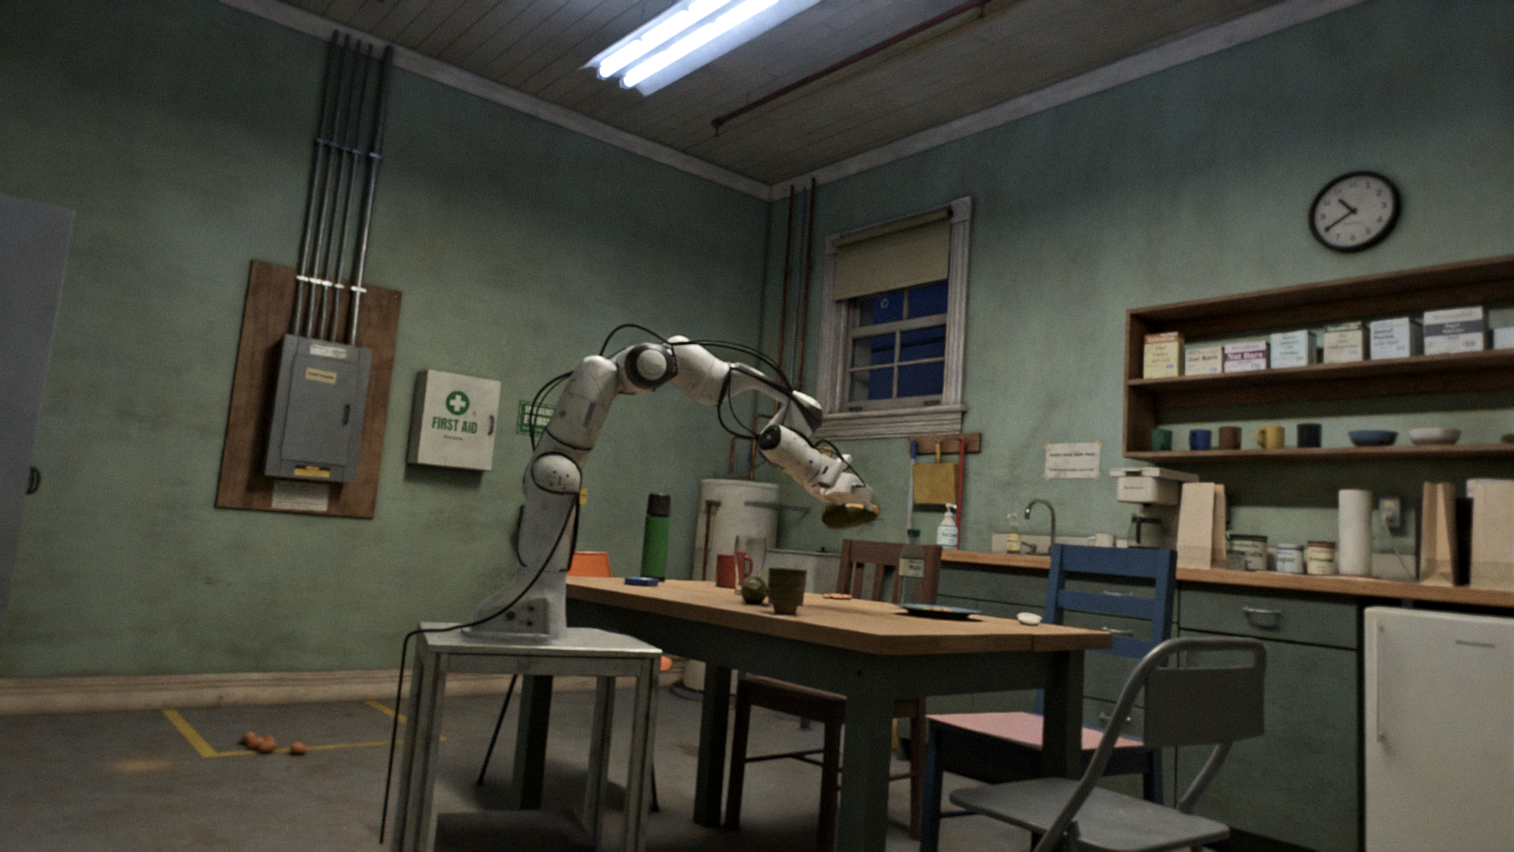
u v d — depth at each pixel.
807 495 5.781
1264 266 3.898
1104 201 4.507
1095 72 4.573
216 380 4.316
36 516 3.882
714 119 5.266
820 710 2.842
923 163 5.434
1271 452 3.534
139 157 4.173
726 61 4.771
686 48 3.593
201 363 4.282
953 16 4.035
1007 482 4.699
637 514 5.673
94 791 2.909
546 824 2.097
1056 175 4.733
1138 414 4.051
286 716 4.139
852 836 1.730
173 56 4.275
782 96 5.102
